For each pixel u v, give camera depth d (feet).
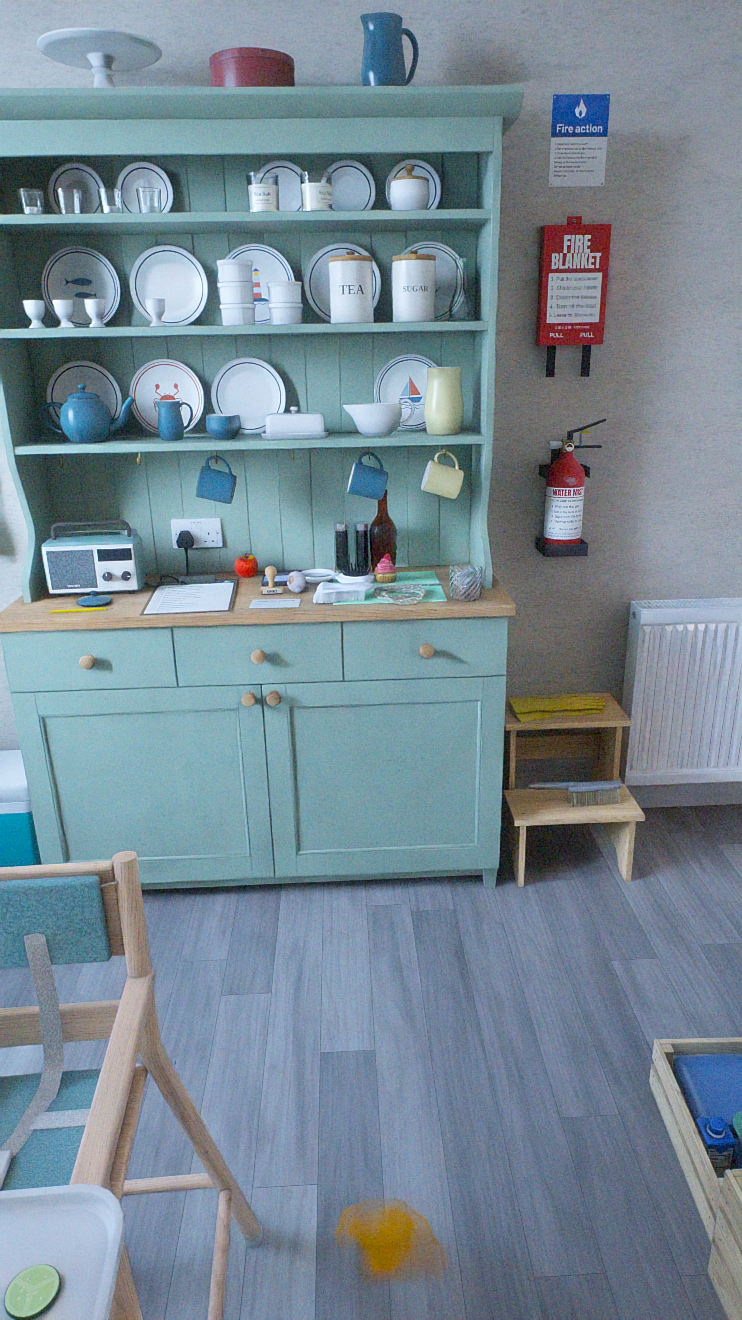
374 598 7.302
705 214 7.523
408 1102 5.886
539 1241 4.958
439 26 6.934
